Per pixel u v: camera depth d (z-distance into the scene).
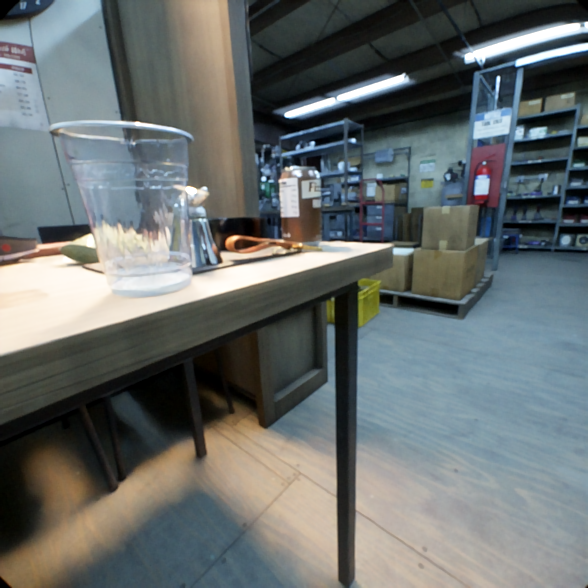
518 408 1.201
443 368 1.522
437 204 6.052
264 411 1.133
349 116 5.987
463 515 0.800
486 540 0.738
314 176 0.453
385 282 2.500
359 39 3.659
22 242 0.472
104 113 1.226
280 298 0.290
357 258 0.391
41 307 0.219
